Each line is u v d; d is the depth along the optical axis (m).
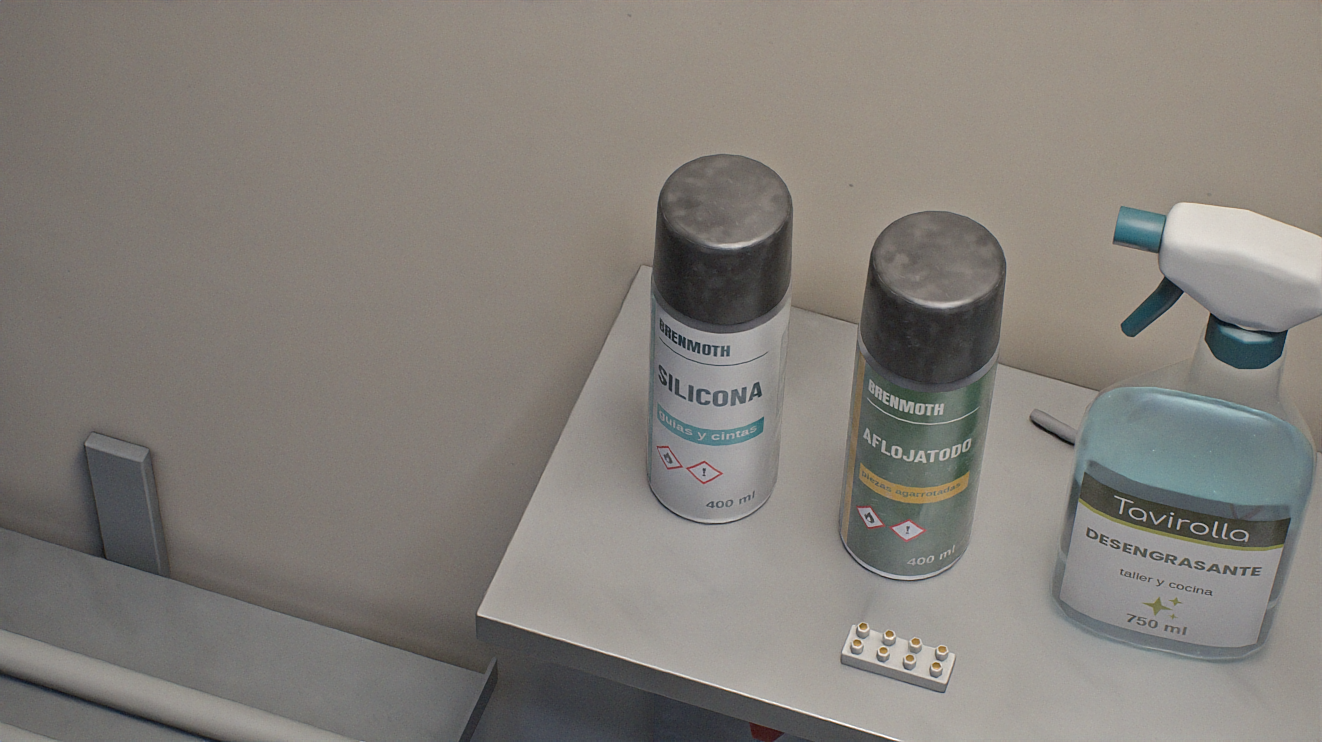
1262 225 1.390
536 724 2.114
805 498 1.634
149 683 2.026
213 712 2.014
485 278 1.784
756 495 1.615
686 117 1.634
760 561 1.609
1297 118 1.497
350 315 1.851
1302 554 1.620
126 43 1.736
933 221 1.478
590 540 1.614
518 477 1.914
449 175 1.729
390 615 2.074
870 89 1.575
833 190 1.638
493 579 1.598
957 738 1.547
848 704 1.558
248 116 1.748
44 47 1.762
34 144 1.829
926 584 1.603
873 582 1.603
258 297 1.867
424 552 2.007
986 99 1.554
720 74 1.602
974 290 1.453
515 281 1.778
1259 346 1.416
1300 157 1.515
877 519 1.571
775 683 1.564
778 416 1.586
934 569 1.599
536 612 1.587
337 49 1.683
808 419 1.666
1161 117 1.525
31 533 2.146
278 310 1.870
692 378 1.536
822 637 1.582
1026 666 1.574
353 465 1.962
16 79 1.791
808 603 1.594
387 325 1.846
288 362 1.905
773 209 1.480
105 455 2.022
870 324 1.481
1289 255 1.383
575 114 1.660
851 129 1.600
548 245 1.745
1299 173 1.522
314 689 2.055
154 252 1.868
